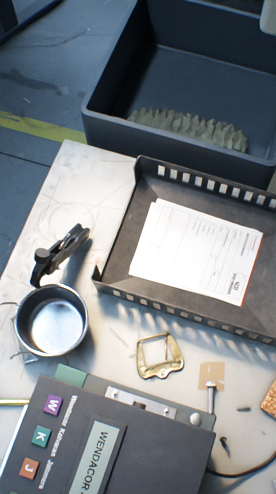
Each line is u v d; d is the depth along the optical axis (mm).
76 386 697
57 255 859
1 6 2096
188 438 669
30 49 2234
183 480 649
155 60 1276
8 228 1910
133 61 1268
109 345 895
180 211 984
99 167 1027
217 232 968
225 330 890
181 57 1280
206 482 809
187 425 676
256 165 982
